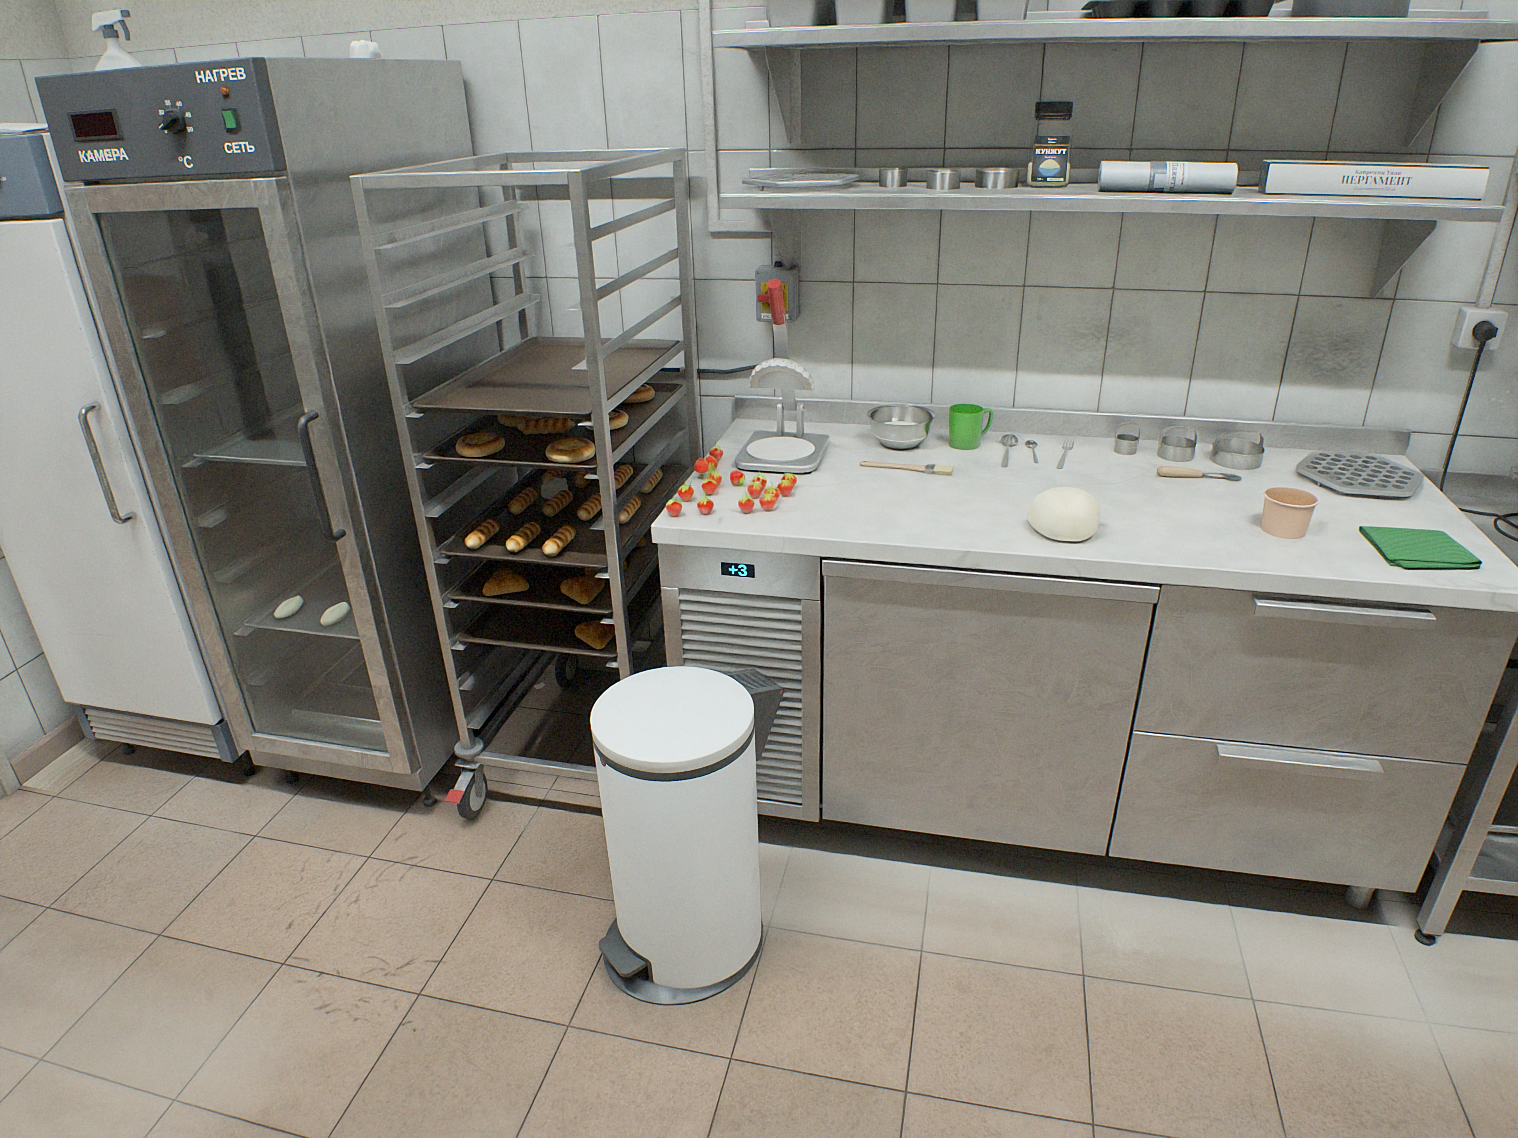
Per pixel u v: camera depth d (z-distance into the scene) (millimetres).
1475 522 2030
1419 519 1839
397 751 2264
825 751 2087
